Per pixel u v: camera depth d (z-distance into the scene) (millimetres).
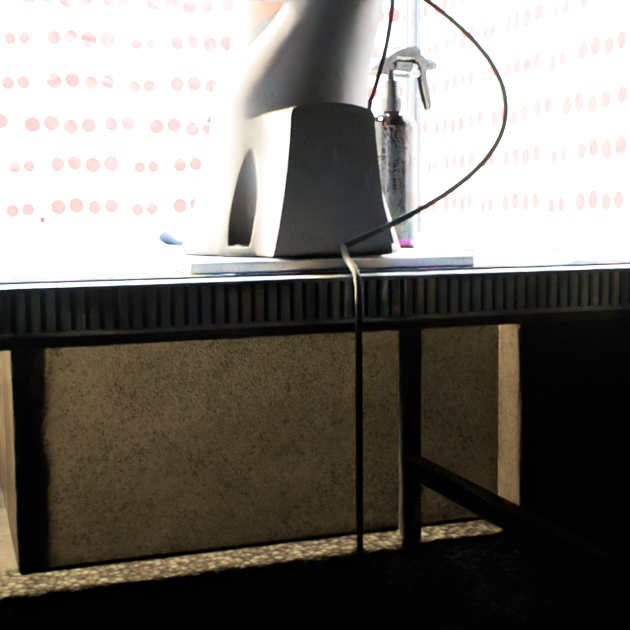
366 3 1088
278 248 1025
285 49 1073
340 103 1033
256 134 1076
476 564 2372
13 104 2140
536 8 1943
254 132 1078
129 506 2406
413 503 2475
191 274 985
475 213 2196
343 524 2588
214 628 2025
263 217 1056
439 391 2643
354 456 2581
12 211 2158
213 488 2468
